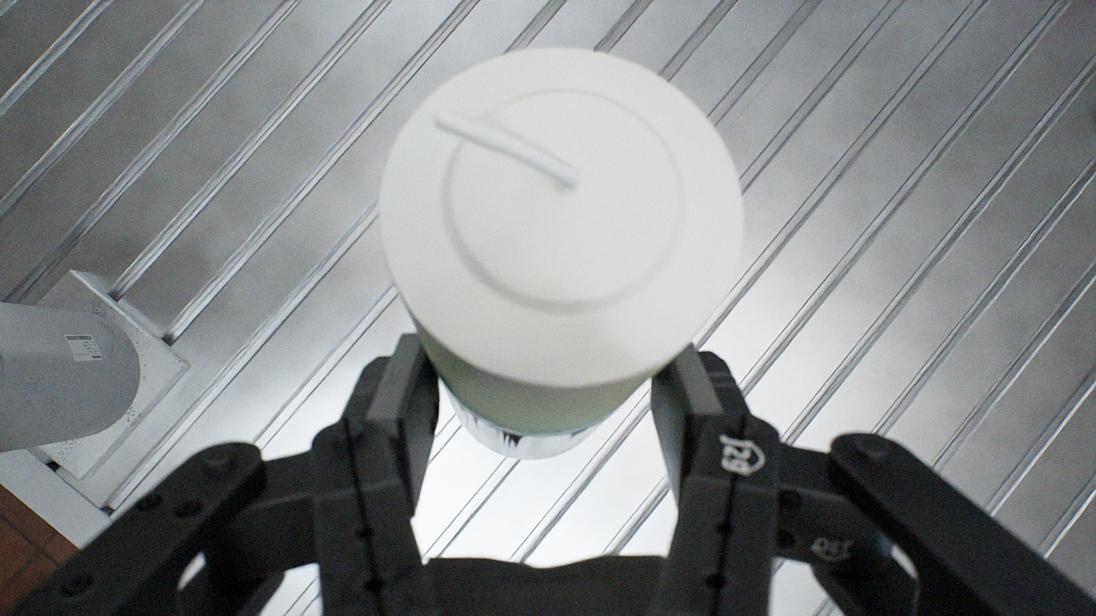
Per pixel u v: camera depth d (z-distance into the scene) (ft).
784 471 0.376
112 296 1.808
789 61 1.895
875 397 1.857
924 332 1.873
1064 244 1.903
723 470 0.351
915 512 0.321
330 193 1.820
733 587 0.262
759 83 1.888
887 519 0.326
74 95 1.803
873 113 1.898
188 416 1.806
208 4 1.831
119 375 1.640
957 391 1.868
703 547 0.281
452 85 0.381
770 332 1.854
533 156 0.319
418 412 0.451
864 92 1.900
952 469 1.856
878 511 0.332
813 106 1.924
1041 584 0.283
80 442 1.718
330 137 1.827
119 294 1.820
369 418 0.408
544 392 0.360
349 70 1.839
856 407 1.854
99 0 1.823
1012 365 1.919
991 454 1.863
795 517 0.370
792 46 1.898
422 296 0.349
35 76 1.826
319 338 1.799
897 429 1.855
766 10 1.900
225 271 1.816
